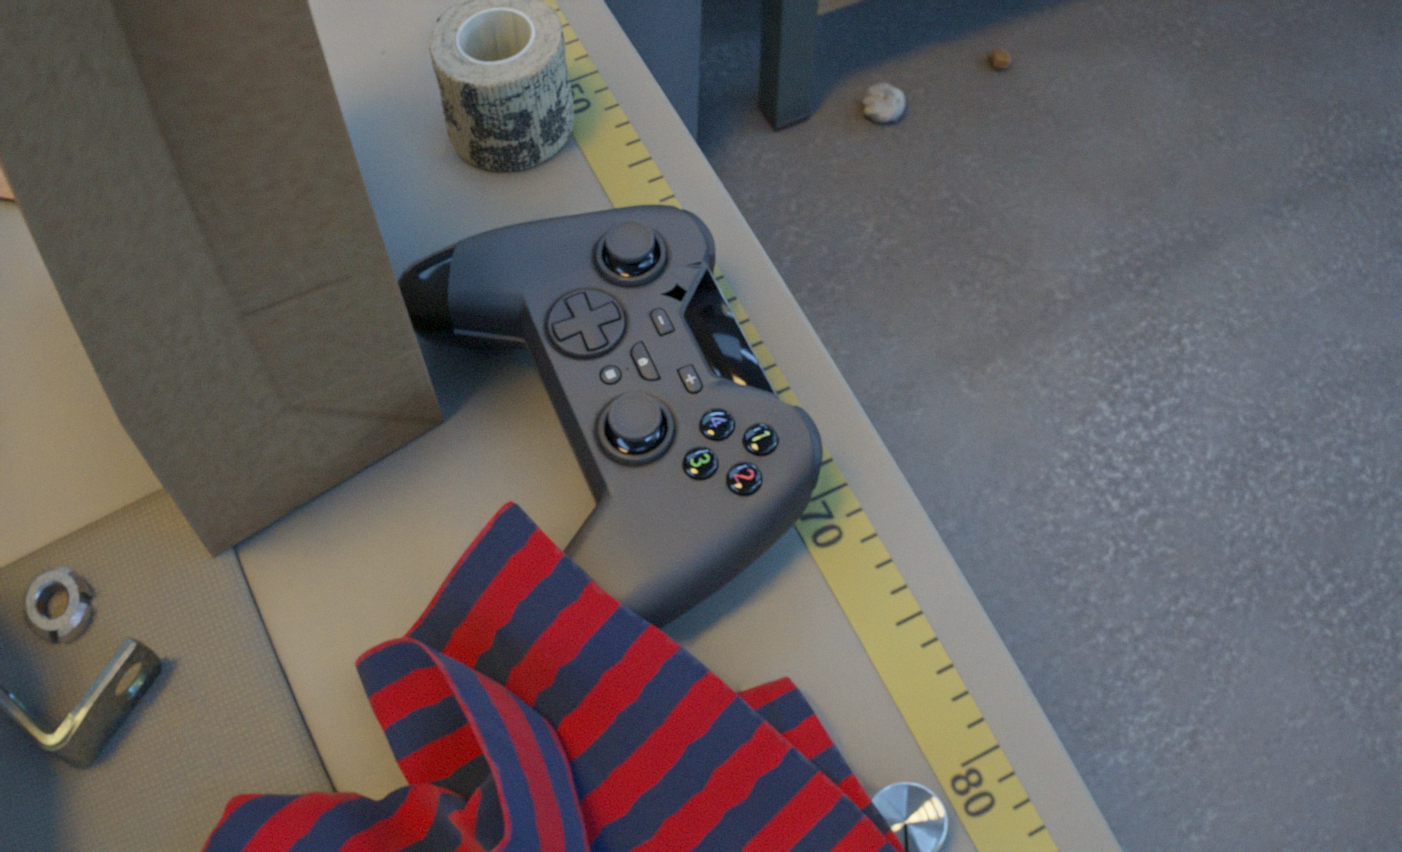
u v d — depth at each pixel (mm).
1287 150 1585
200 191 332
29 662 414
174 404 366
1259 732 1236
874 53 1658
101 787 394
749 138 1594
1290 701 1249
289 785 396
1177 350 1447
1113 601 1311
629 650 390
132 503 443
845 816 373
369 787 399
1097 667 1279
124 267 320
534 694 401
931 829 373
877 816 373
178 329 351
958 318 1471
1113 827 1200
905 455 1394
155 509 442
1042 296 1483
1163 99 1623
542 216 499
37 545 438
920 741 403
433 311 443
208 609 424
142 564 432
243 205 340
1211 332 1458
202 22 288
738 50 1663
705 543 394
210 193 334
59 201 286
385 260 378
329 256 366
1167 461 1383
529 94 475
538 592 390
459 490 447
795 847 378
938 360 1447
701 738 391
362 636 423
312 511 444
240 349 377
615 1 1195
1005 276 1496
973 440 1400
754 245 491
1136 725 1248
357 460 444
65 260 298
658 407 404
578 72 532
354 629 424
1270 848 1176
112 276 317
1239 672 1268
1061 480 1376
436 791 377
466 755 397
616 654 390
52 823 387
